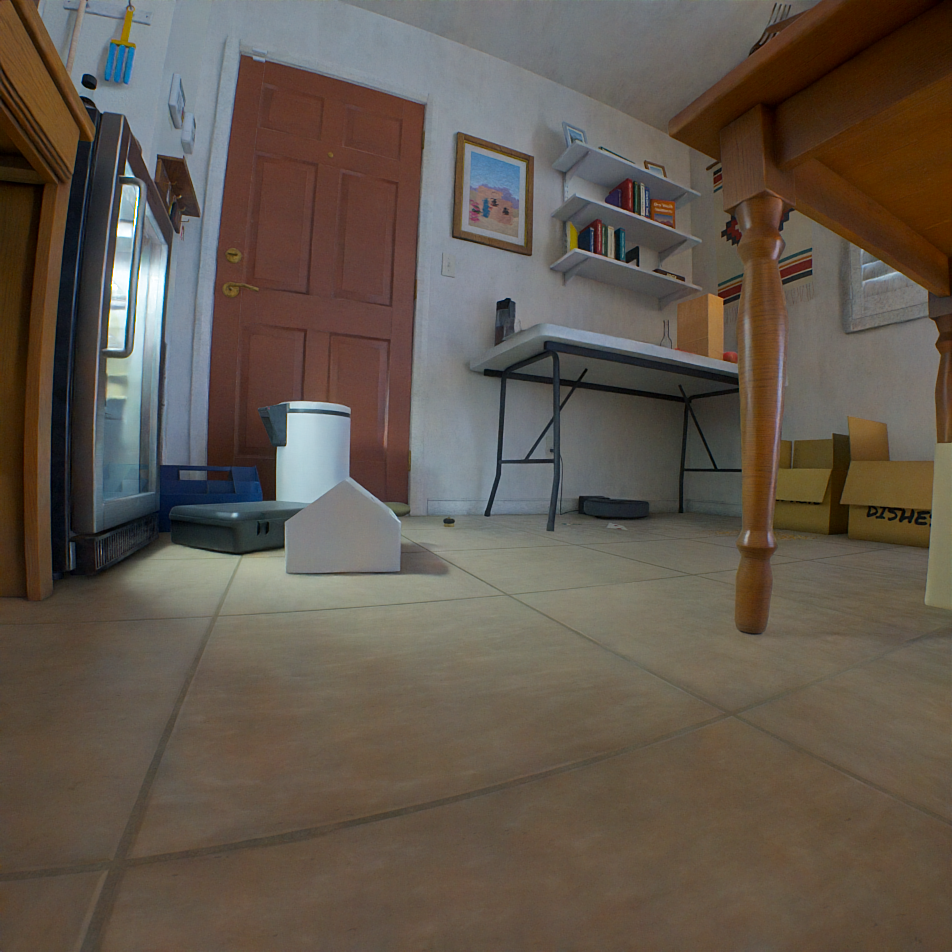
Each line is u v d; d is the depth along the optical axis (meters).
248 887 0.204
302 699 0.407
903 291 1.781
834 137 0.501
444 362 2.235
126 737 0.318
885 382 1.894
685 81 2.359
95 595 0.666
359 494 0.933
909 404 1.805
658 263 2.771
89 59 1.158
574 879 0.222
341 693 0.424
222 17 1.724
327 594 0.768
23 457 0.617
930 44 0.392
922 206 0.737
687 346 2.132
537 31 2.106
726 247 2.642
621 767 0.323
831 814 0.261
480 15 2.022
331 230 1.986
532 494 2.465
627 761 0.330
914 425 1.788
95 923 0.170
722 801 0.281
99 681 0.399
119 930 0.169
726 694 0.437
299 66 1.874
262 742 0.334
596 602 0.775
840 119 0.490
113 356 0.752
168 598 0.684
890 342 1.869
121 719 0.341
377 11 1.993
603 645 0.575
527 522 2.040
